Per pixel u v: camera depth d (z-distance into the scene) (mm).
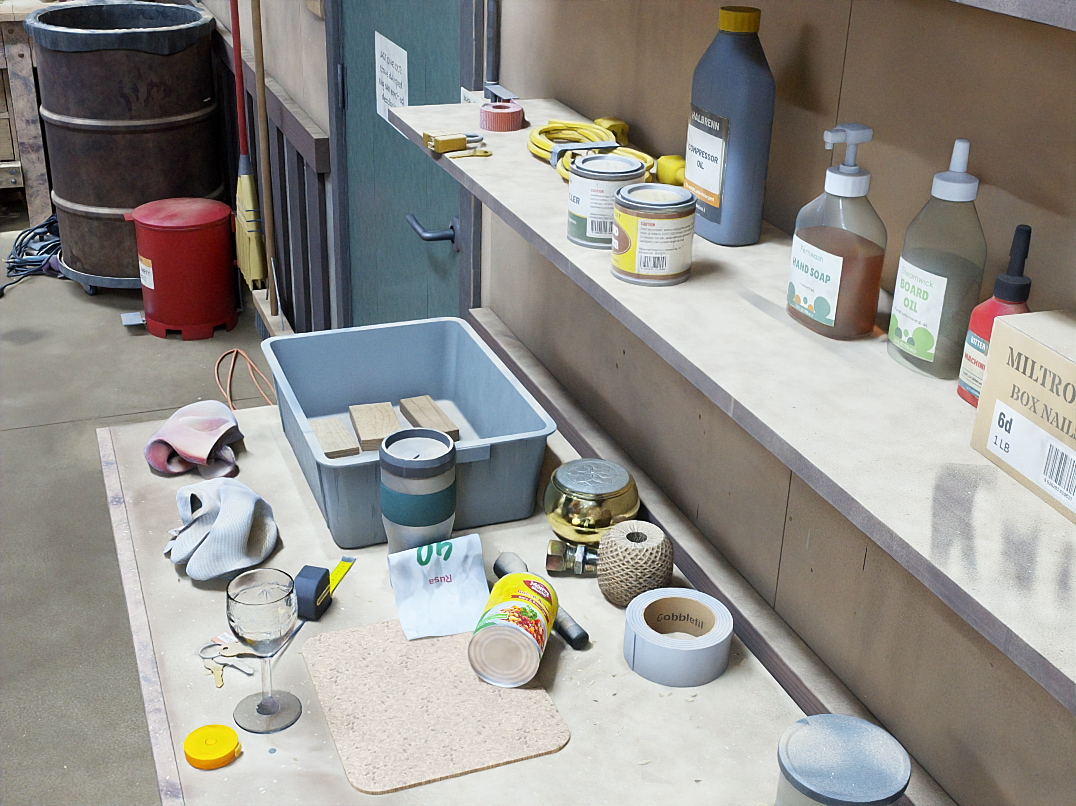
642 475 1683
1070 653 669
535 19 1842
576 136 1571
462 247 2246
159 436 1688
